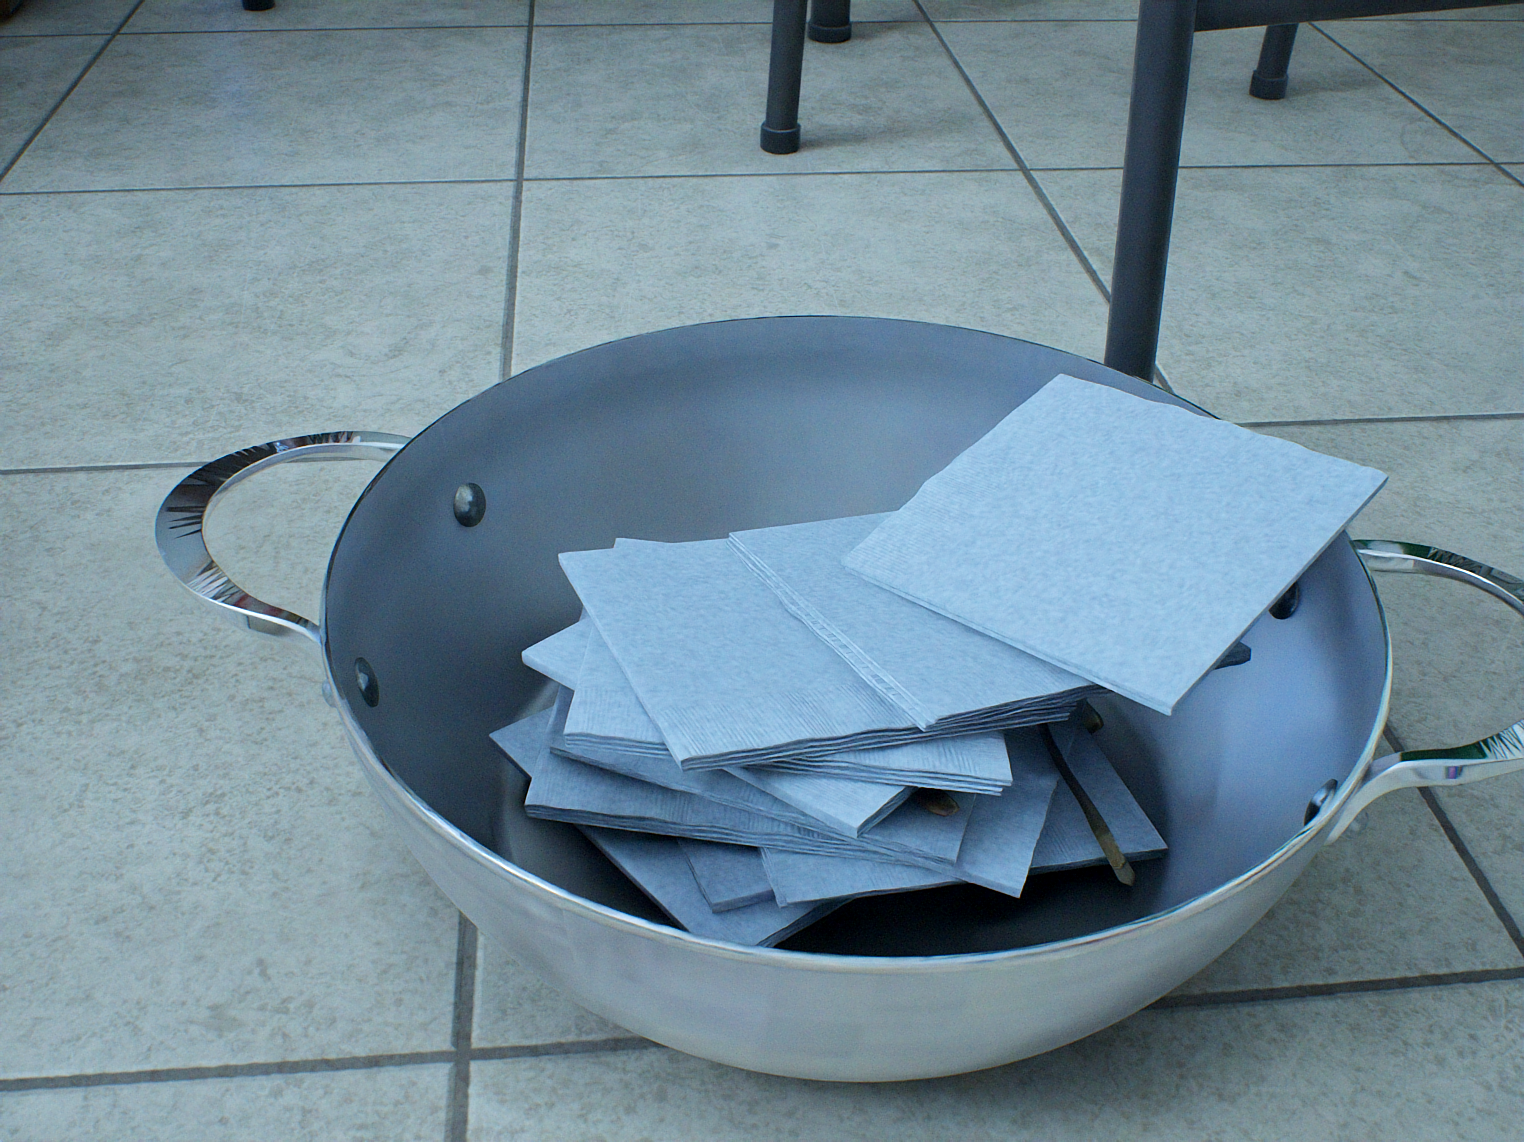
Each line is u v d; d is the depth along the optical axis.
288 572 0.621
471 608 0.544
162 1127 0.414
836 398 0.610
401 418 0.722
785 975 0.343
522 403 0.557
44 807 0.511
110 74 1.118
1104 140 1.043
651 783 0.469
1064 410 0.550
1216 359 0.787
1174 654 0.444
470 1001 0.451
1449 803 0.526
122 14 1.240
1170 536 0.485
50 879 0.485
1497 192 0.984
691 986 0.355
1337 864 0.502
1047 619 0.466
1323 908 0.486
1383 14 0.623
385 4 1.271
